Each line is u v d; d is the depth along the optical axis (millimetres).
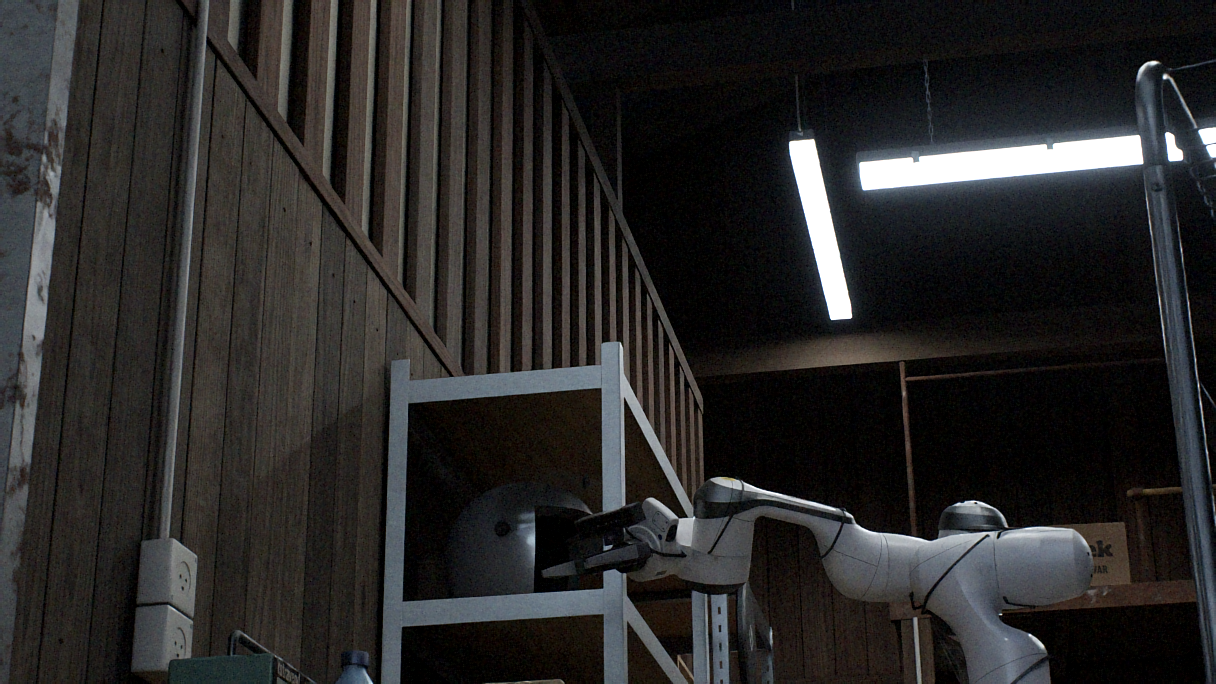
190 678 2360
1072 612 8477
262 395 3075
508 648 3833
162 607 2546
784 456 9934
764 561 9755
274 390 3129
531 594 3514
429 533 3928
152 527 2631
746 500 3215
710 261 10400
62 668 2345
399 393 3702
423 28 4226
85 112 2534
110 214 2583
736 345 8948
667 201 10575
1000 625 2846
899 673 9434
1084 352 8721
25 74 2443
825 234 7995
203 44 2902
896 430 9878
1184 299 1325
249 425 3009
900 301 10125
